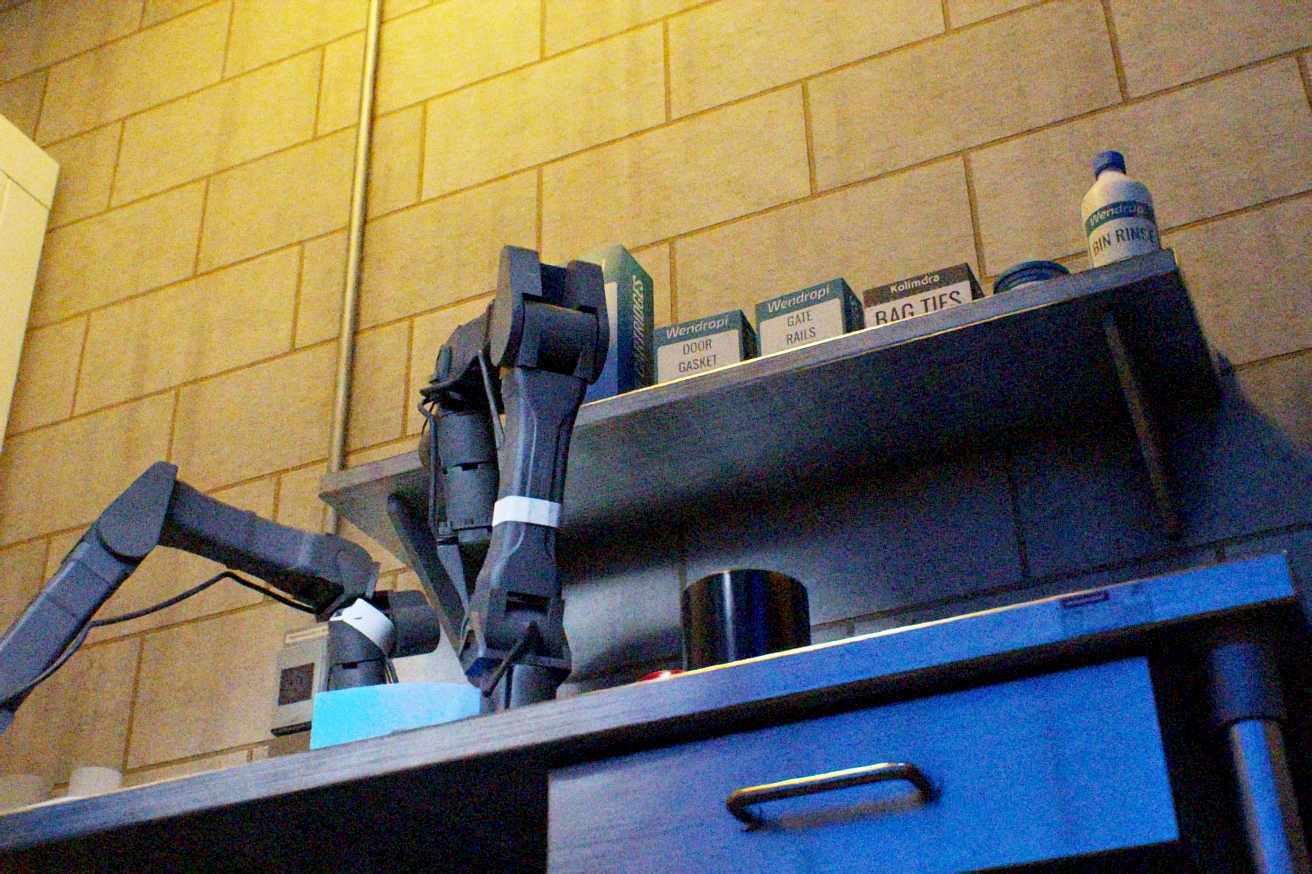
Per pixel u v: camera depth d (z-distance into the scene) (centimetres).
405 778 138.3
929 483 207.2
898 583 202.7
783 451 204.4
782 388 193.2
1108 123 220.5
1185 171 212.4
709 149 247.1
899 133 234.0
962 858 118.6
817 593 206.6
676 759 131.2
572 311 158.4
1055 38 230.4
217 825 146.5
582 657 216.3
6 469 278.8
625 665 213.1
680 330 211.3
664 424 199.0
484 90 273.0
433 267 259.4
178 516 189.4
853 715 126.8
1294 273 199.9
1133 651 120.7
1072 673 121.4
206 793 144.9
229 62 304.5
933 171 228.6
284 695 225.1
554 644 151.0
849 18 247.6
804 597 140.3
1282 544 185.8
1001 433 201.9
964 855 118.6
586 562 222.7
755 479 209.6
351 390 254.7
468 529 176.3
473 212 261.3
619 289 216.7
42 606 177.2
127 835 148.2
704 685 129.9
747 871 124.7
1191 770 126.0
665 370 209.2
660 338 211.8
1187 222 209.0
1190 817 119.6
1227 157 210.8
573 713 133.6
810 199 235.1
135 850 151.4
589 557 222.9
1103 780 117.0
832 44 246.6
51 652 175.6
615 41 265.7
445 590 216.7
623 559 220.5
